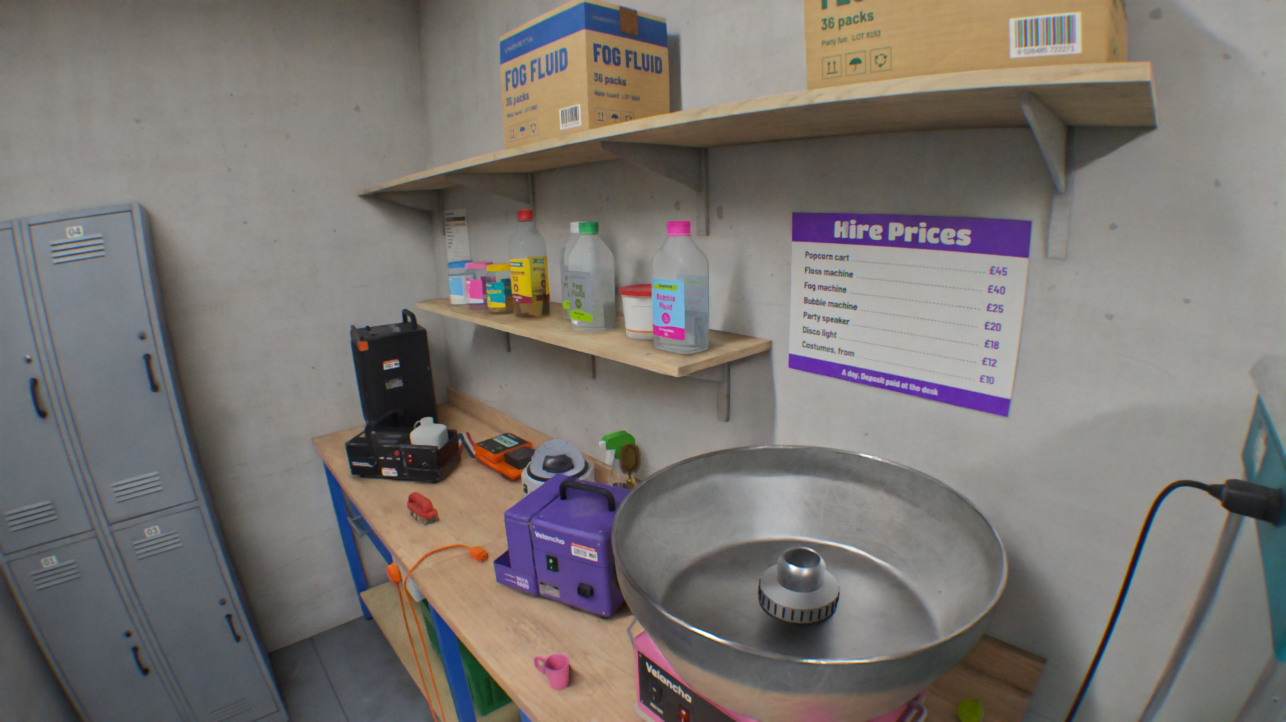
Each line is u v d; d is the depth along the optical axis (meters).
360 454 1.697
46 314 1.112
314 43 1.775
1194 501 0.608
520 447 1.802
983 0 0.475
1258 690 0.254
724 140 0.998
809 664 0.498
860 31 0.582
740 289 1.151
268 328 1.896
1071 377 0.718
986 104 0.561
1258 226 0.497
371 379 1.890
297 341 1.977
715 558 0.928
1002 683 0.843
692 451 1.366
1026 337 0.757
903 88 0.543
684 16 1.086
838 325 0.996
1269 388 0.379
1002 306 0.773
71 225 1.116
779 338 1.105
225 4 1.540
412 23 1.991
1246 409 0.544
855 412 1.011
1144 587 0.672
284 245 1.878
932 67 0.536
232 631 1.531
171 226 1.606
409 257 2.210
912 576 0.821
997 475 0.830
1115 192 0.621
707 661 0.550
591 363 1.579
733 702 0.588
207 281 1.722
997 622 0.864
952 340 0.844
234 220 1.743
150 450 1.346
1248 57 0.456
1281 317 0.495
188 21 1.479
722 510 0.968
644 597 0.600
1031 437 0.778
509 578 1.176
